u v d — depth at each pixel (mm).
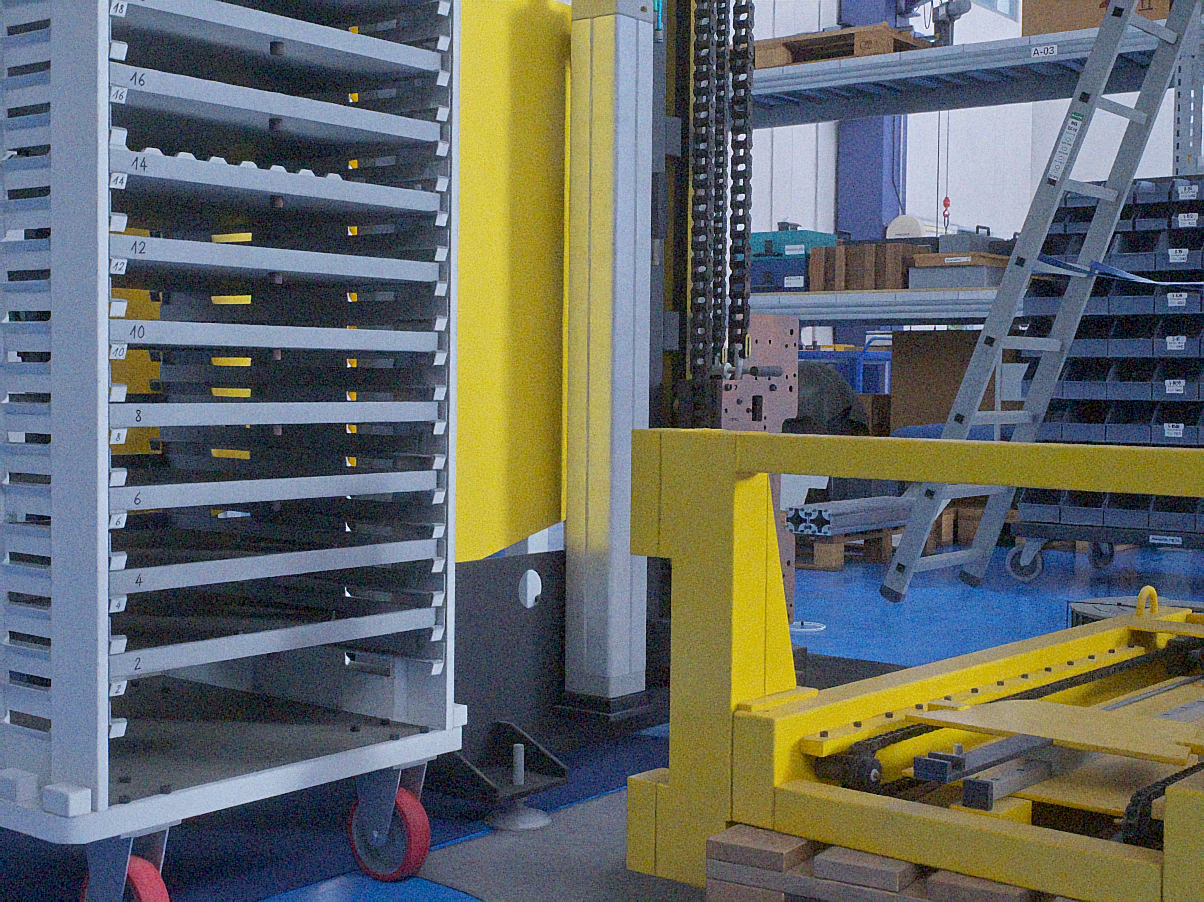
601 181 2588
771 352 3008
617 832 2391
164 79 1791
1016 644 2421
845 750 1988
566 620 2657
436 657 2171
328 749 2050
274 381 2350
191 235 2479
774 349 3015
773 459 1868
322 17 2227
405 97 2177
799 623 4485
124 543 2254
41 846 2288
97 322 1721
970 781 1771
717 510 1914
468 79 2519
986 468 1696
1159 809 1636
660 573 2823
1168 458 1573
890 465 1770
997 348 4713
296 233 2338
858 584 5361
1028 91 7762
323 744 2077
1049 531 5363
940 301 7132
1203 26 6418
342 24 2269
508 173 2600
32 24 1865
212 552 2161
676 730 1962
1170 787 1577
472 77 2526
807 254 7619
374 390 2230
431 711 2203
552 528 7236
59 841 1731
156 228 2444
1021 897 1663
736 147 2800
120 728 1767
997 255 7164
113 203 2078
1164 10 6532
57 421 1769
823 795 1834
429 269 2129
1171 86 7355
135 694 2376
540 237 2667
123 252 1758
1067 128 4587
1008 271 4693
